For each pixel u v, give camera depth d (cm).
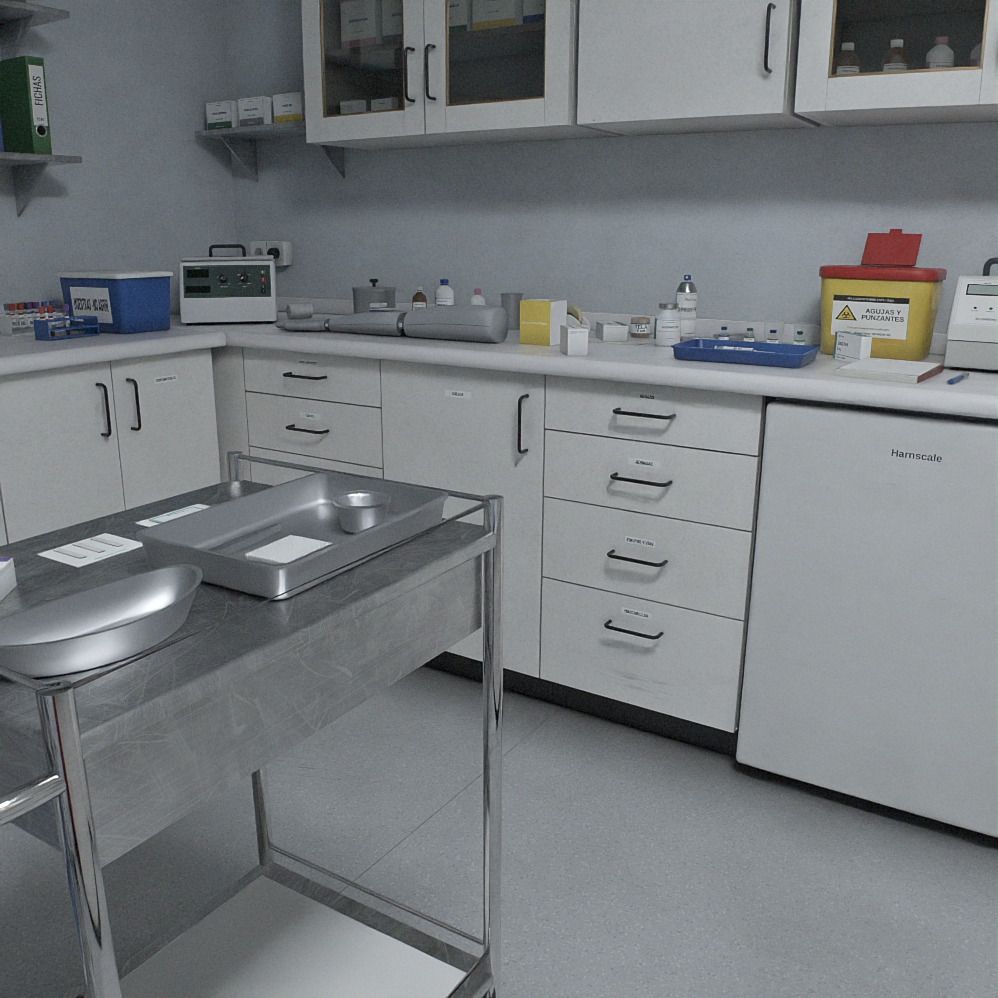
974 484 164.9
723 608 199.3
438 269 288.8
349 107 268.1
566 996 145.3
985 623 169.2
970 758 176.1
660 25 204.2
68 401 224.0
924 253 214.0
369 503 112.5
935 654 175.4
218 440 275.2
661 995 145.4
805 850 180.7
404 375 231.7
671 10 202.2
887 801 187.1
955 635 172.6
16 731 65.7
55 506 225.3
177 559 93.7
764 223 232.4
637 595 210.1
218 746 78.4
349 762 211.5
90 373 227.9
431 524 109.6
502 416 218.8
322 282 315.5
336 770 208.2
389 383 234.9
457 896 168.1
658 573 205.9
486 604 112.9
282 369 254.2
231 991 123.5
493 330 227.5
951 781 179.0
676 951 154.7
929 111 186.8
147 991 123.0
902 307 199.7
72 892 66.3
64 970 148.8
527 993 145.9
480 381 219.9
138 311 253.4
